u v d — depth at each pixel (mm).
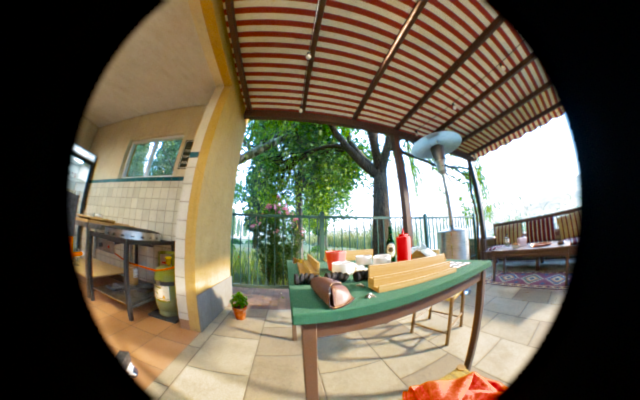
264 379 541
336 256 755
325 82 1585
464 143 2483
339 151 6330
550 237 1067
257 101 1808
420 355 661
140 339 454
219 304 1239
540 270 1018
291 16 824
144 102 1331
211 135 1171
